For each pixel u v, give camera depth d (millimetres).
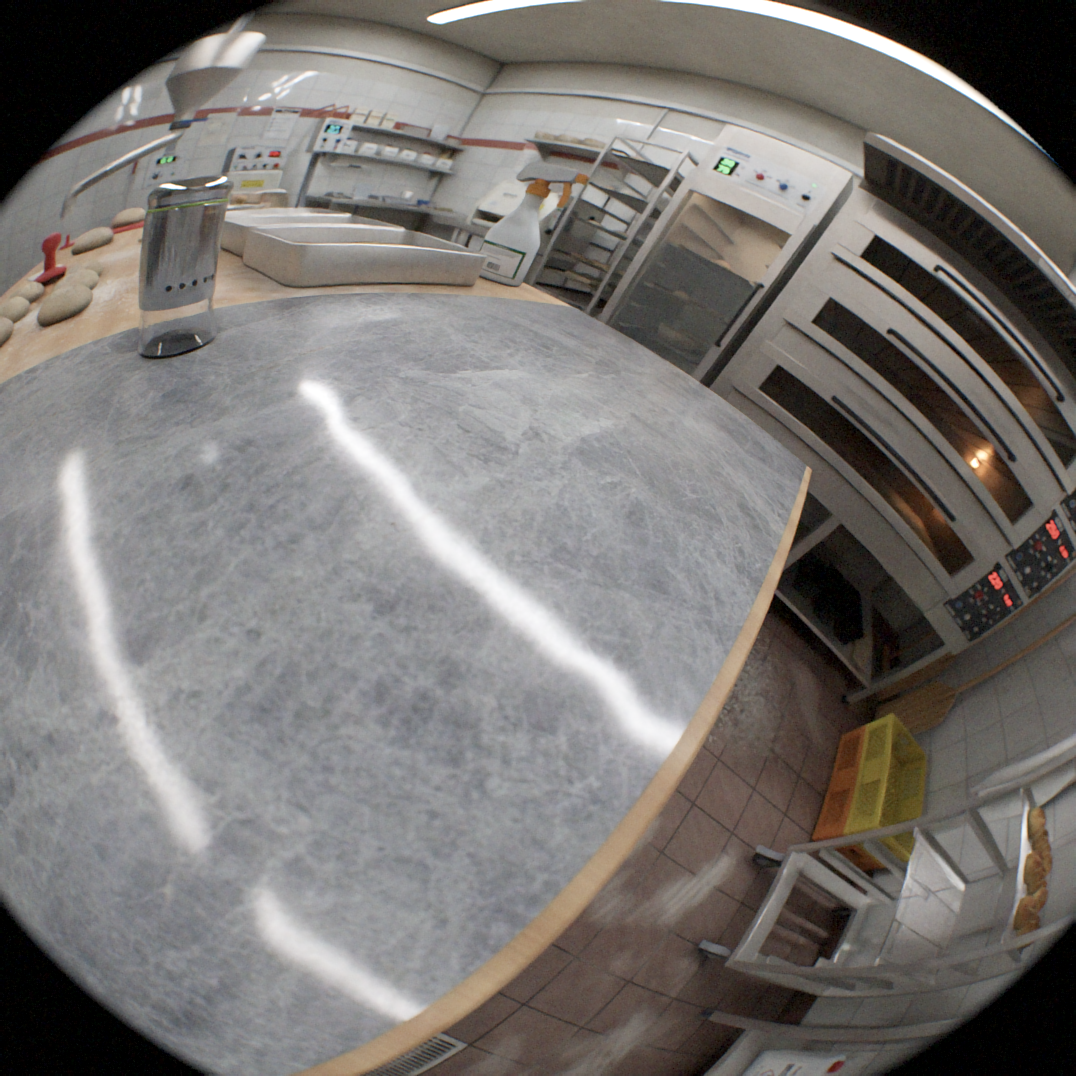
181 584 92
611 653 140
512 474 187
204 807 59
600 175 1828
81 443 94
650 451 263
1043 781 405
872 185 552
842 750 1297
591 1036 377
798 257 1106
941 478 944
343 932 53
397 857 73
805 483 393
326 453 151
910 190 430
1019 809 438
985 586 927
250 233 253
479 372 250
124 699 63
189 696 75
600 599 156
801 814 1059
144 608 81
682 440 303
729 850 902
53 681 51
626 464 236
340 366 198
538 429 225
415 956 54
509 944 65
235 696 82
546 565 157
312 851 65
